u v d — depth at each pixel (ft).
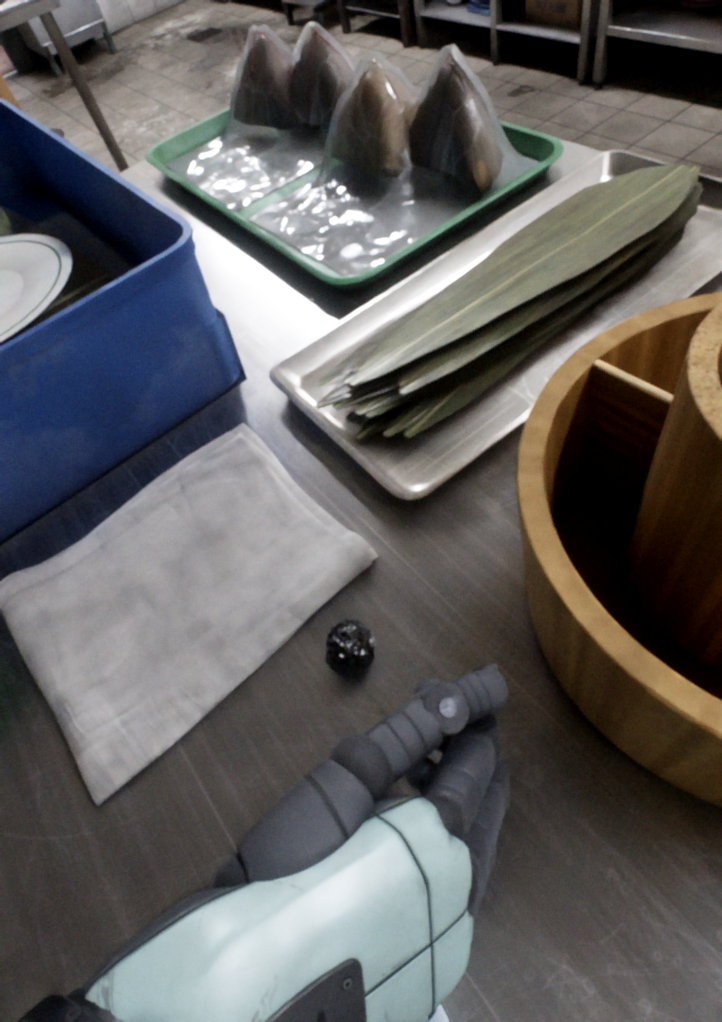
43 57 13.671
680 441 0.714
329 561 1.201
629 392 0.930
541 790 0.943
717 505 0.675
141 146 9.761
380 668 1.108
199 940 0.460
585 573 1.023
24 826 1.061
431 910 0.536
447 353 1.401
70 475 1.473
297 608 1.163
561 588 0.743
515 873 0.886
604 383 0.960
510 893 0.873
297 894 0.495
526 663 1.063
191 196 2.393
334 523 1.305
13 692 1.223
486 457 1.349
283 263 1.978
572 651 0.809
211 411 1.614
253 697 1.121
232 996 0.438
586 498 1.109
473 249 1.758
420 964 0.535
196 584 1.278
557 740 0.981
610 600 0.987
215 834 0.995
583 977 0.805
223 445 1.505
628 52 8.435
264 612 1.174
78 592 1.324
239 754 1.064
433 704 0.653
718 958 0.791
